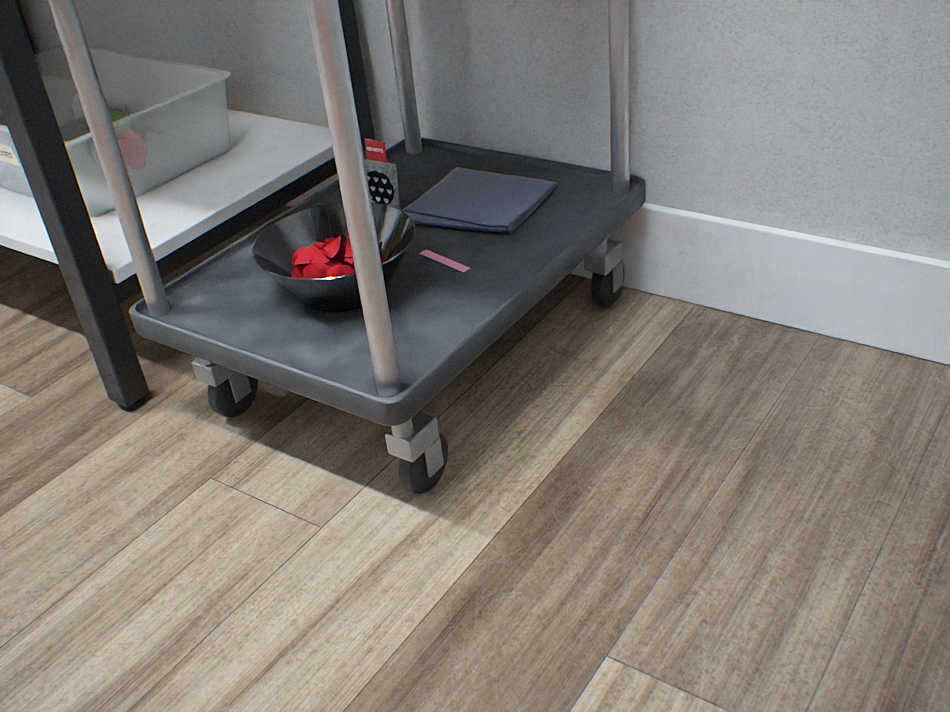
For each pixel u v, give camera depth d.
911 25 1.106
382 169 1.335
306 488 1.193
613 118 1.296
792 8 1.168
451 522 1.123
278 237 1.207
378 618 1.018
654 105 1.334
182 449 1.276
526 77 1.425
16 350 1.512
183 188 1.458
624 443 1.209
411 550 1.093
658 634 0.970
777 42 1.199
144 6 1.805
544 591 1.028
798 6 1.163
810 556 1.035
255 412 1.328
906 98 1.149
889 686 0.900
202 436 1.295
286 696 0.949
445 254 1.254
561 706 0.913
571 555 1.066
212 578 1.085
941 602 0.971
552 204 1.342
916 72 1.129
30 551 1.146
